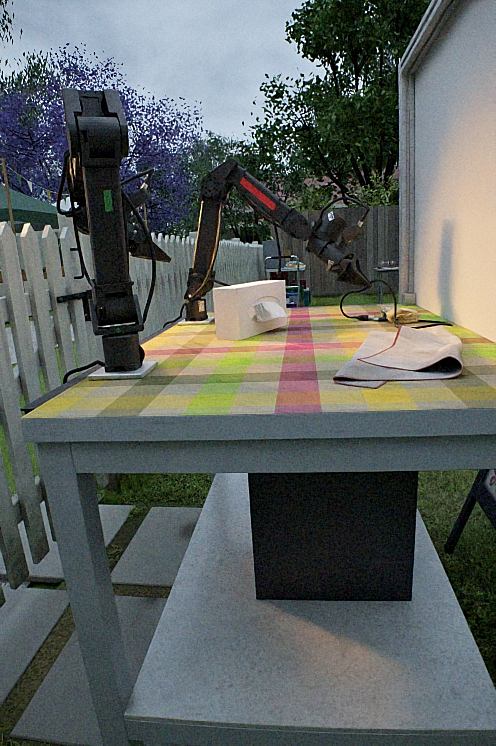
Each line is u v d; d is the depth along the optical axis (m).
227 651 0.843
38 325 1.446
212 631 0.892
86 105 0.705
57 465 0.616
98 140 0.670
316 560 0.931
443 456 0.555
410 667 0.780
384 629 0.868
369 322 1.178
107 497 1.926
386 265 9.186
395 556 0.910
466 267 0.996
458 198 1.024
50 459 0.615
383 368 0.713
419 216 1.375
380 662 0.795
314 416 0.549
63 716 0.961
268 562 0.944
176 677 0.792
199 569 1.080
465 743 0.669
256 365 0.797
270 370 0.757
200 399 0.626
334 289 9.438
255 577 0.957
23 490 1.339
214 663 0.818
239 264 5.120
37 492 1.439
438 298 1.218
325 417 0.548
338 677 0.772
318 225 1.214
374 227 9.031
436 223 1.204
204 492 1.911
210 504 1.368
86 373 0.831
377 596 0.938
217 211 1.249
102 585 0.681
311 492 0.893
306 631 0.878
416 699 0.719
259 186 1.204
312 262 9.357
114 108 0.692
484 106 0.844
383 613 0.908
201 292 1.308
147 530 1.664
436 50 1.106
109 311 0.763
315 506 0.900
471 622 1.156
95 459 0.607
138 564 1.475
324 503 0.896
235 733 0.710
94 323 0.755
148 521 1.722
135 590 1.363
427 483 1.876
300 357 0.836
